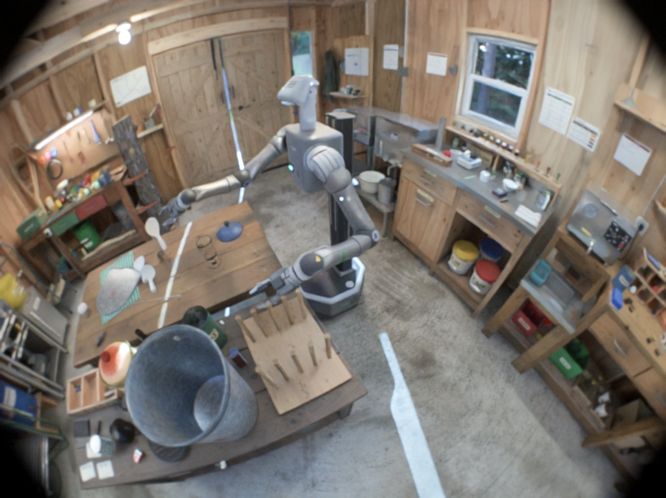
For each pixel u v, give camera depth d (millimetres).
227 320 860
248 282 960
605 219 684
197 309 721
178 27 1428
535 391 1104
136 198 2399
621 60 368
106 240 2063
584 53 542
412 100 2027
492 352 1385
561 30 573
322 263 757
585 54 541
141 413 346
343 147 1023
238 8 1571
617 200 702
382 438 1069
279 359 739
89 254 1833
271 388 664
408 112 2148
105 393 533
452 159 1390
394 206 2128
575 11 416
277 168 3397
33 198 1292
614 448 474
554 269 1091
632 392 668
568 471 593
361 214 913
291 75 2471
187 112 2194
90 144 1556
